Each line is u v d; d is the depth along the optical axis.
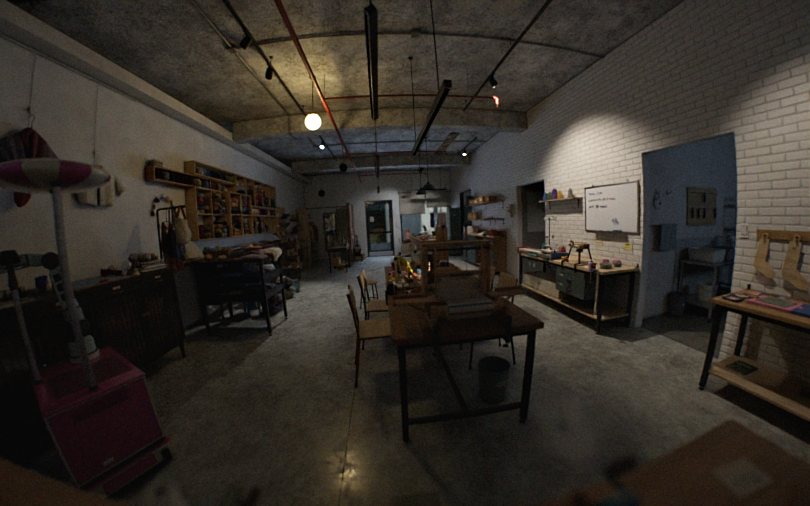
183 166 3.413
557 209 4.073
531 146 4.648
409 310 1.825
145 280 2.043
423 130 2.390
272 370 2.355
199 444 1.350
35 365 0.843
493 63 3.059
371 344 2.921
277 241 6.548
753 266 1.338
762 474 0.240
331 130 4.538
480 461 1.277
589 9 1.894
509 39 2.530
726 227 2.786
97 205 2.013
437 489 1.127
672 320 2.587
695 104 1.669
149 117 2.657
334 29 2.337
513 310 1.670
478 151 7.360
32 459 0.856
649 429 1.216
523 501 0.990
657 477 0.329
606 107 2.761
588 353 2.258
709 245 2.704
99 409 0.884
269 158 6.112
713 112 1.522
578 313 3.291
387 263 8.824
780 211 1.121
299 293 5.327
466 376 2.171
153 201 2.832
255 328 3.428
